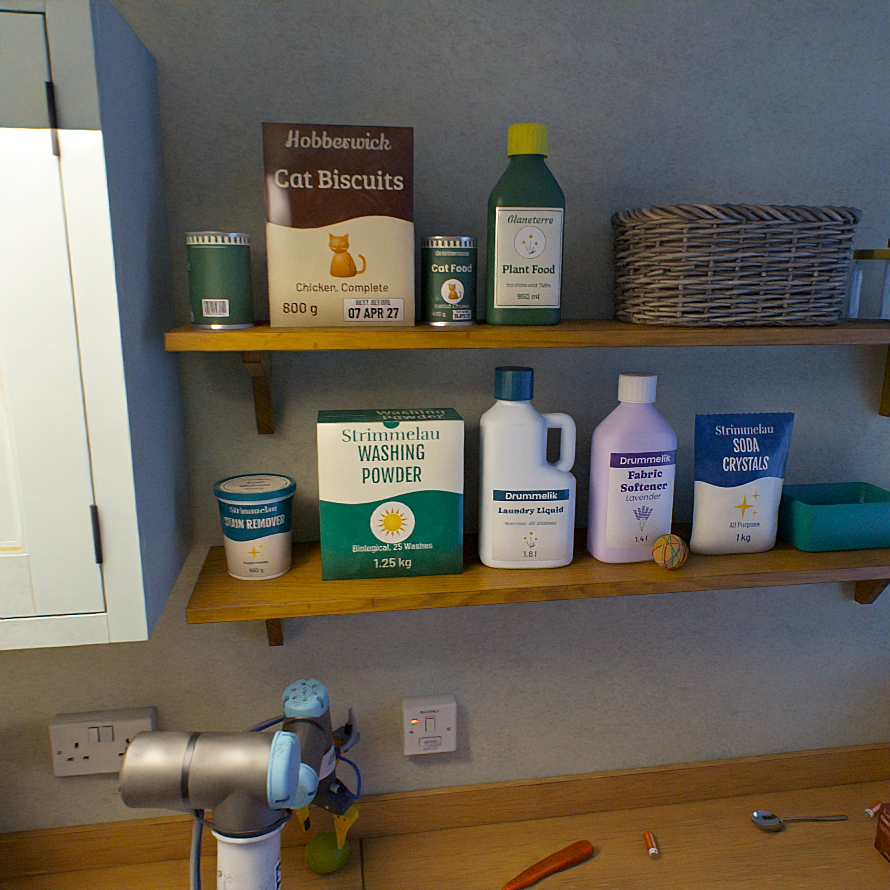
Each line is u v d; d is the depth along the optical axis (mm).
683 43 1082
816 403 1243
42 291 743
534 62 1055
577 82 1070
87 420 777
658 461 1040
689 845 1254
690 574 1031
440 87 1043
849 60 1126
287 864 1210
